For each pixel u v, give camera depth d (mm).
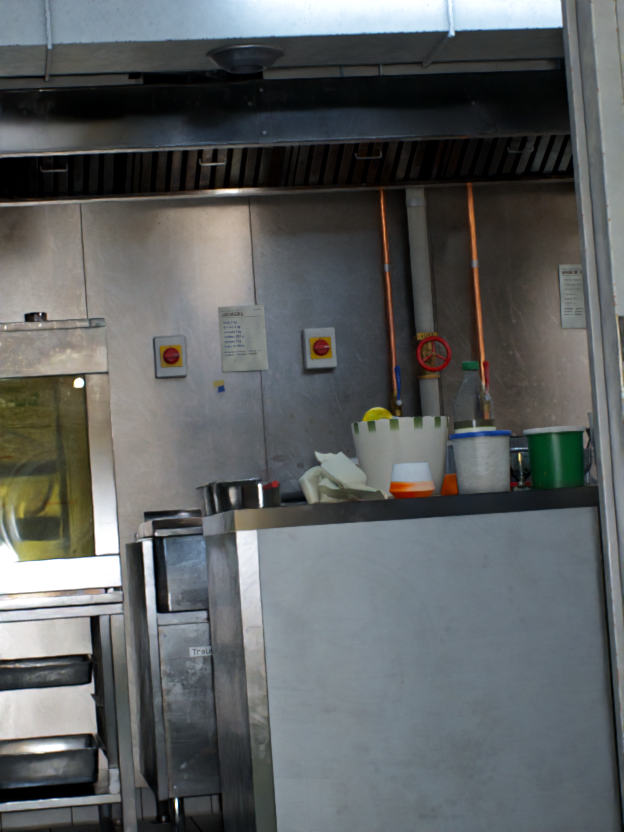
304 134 5853
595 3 2322
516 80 5952
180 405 6732
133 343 6725
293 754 3942
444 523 4013
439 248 6891
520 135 5979
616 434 2322
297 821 3934
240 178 6603
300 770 3941
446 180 6718
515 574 4026
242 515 3957
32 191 6502
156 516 6589
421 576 4000
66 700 6618
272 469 6762
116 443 6696
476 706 3998
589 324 2359
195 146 5814
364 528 3990
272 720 3940
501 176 6748
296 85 5860
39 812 6578
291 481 6768
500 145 6588
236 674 4095
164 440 6717
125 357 6719
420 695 3984
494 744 3998
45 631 6622
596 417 2353
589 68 2340
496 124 5935
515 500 4034
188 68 5483
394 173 6684
